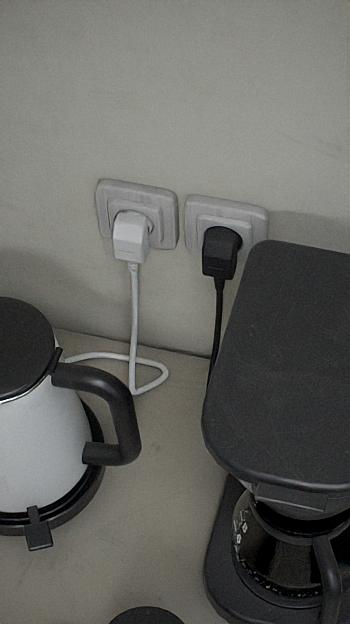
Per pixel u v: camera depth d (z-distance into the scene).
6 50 1.145
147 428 1.387
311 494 0.990
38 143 1.238
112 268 1.371
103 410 1.402
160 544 1.305
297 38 1.045
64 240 1.354
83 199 1.290
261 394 1.036
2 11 1.106
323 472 0.992
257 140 1.155
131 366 1.395
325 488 0.986
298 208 1.215
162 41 1.087
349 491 0.989
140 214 1.255
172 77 1.119
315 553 1.121
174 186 1.237
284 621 1.210
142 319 1.434
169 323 1.426
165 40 1.085
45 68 1.151
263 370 1.050
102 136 1.206
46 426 1.216
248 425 1.020
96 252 1.356
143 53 1.105
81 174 1.259
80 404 1.292
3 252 1.400
